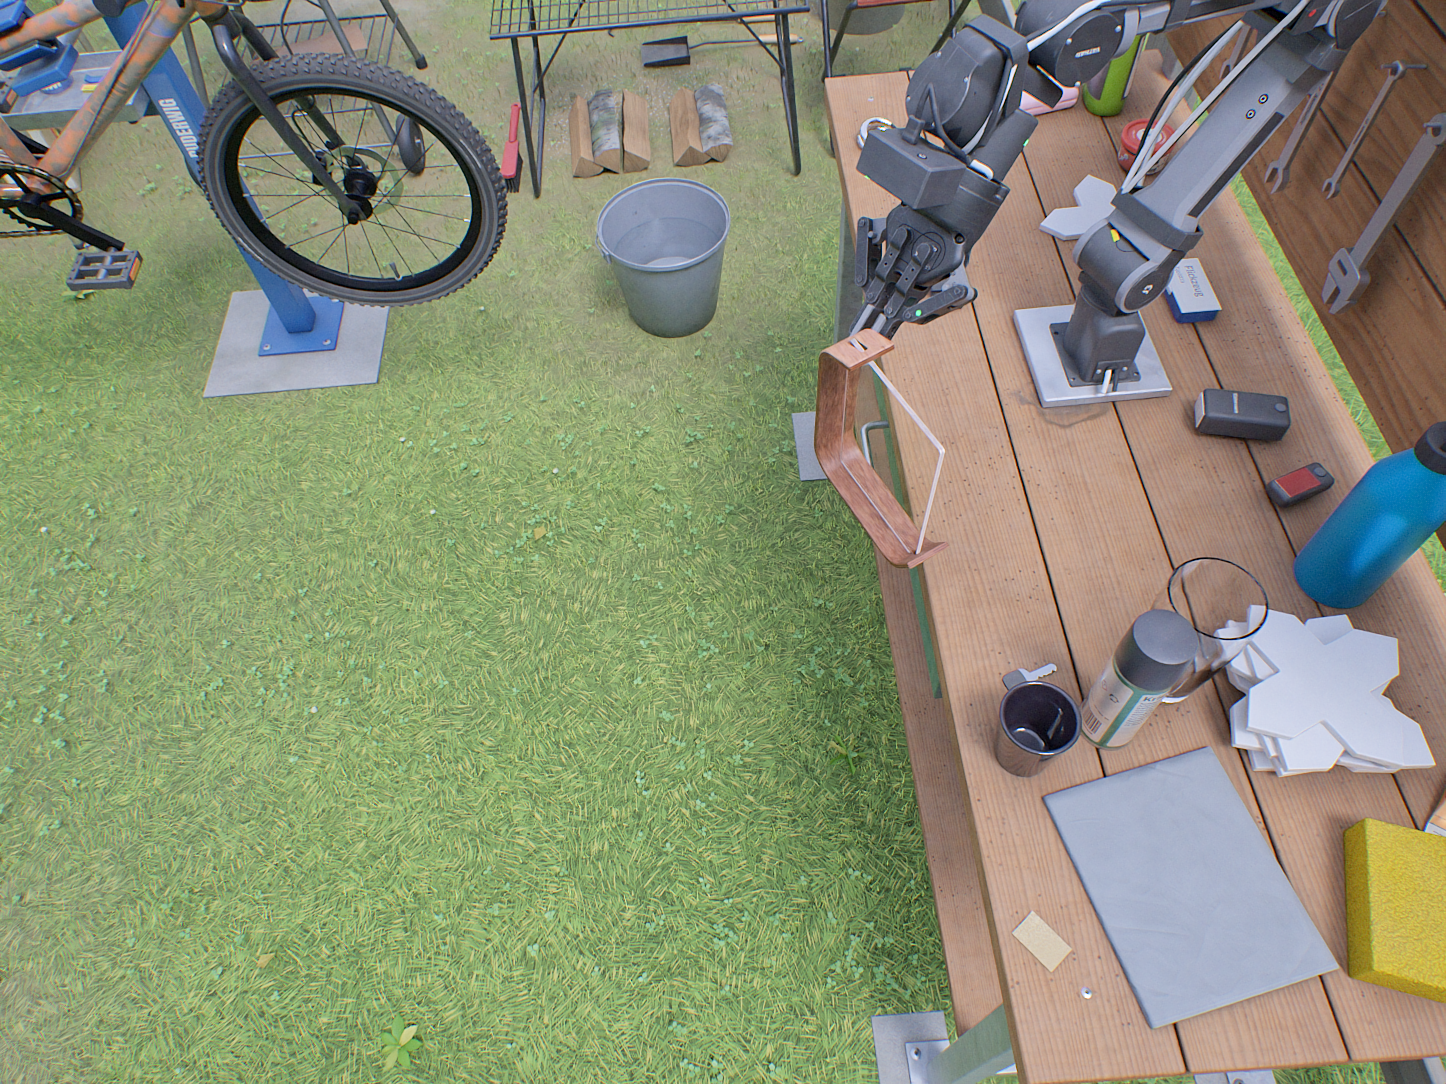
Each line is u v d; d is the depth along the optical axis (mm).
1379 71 949
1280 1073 1442
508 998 1554
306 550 2032
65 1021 1572
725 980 1550
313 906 1647
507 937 1603
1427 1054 755
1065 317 1161
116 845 1721
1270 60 893
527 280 2426
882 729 1756
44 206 1631
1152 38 1810
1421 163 865
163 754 1808
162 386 2304
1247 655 894
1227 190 1285
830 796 1697
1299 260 1103
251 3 3195
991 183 787
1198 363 1132
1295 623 893
